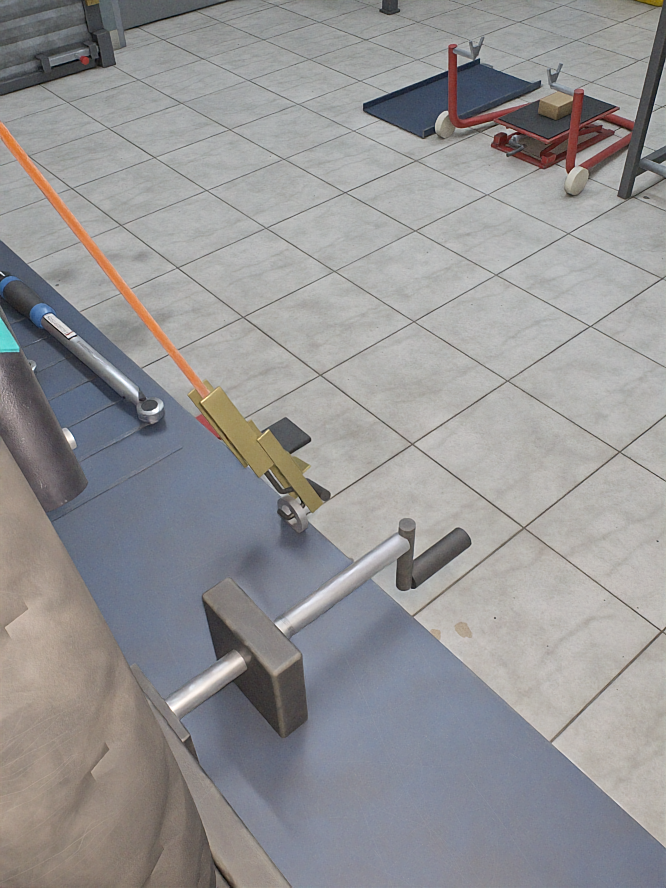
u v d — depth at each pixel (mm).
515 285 2117
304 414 1791
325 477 1657
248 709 719
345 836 642
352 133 2766
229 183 2540
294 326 2015
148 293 2132
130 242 2311
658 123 2760
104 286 2159
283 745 695
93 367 1023
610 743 1253
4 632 249
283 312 2058
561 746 1251
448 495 1615
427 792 664
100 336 1104
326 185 2515
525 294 2085
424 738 696
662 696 1305
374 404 1808
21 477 272
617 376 1853
